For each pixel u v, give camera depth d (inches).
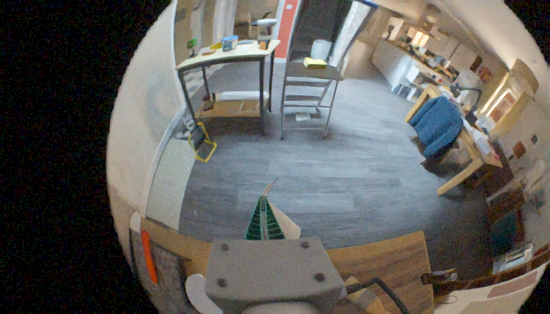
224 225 32.12
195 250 7.60
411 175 63.90
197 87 55.47
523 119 49.23
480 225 62.48
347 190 50.64
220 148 43.65
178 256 5.45
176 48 36.25
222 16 39.20
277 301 2.12
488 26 24.61
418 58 87.66
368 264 12.23
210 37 49.76
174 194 28.15
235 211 35.57
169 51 16.29
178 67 17.71
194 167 36.20
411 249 14.11
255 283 2.27
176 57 43.11
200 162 38.05
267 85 70.08
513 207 46.46
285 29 68.01
